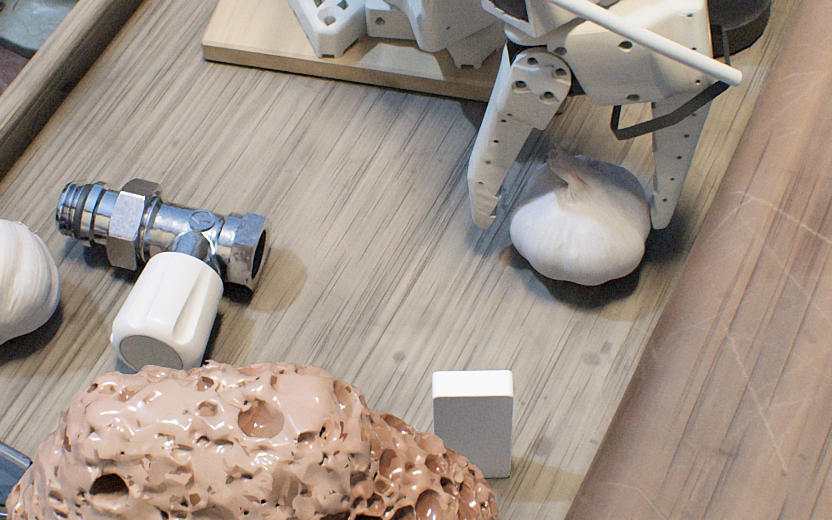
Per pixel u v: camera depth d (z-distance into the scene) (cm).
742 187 31.6
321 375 47.2
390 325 62.0
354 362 61.0
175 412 46.1
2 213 66.2
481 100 68.3
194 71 70.4
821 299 29.7
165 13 72.7
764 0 69.0
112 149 68.0
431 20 63.3
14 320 59.7
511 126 58.5
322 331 61.9
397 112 68.4
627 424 28.7
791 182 31.4
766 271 30.2
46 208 66.2
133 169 67.2
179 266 60.1
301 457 45.4
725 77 54.8
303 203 65.7
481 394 53.8
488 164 59.9
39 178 67.2
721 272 30.3
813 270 30.1
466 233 64.4
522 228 61.0
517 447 58.5
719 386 28.7
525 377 60.3
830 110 32.5
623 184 60.4
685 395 28.6
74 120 69.1
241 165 67.1
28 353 61.9
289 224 65.1
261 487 45.4
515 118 57.1
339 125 68.1
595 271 60.0
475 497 48.9
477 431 55.5
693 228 64.0
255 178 66.6
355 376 60.6
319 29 67.7
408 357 61.0
